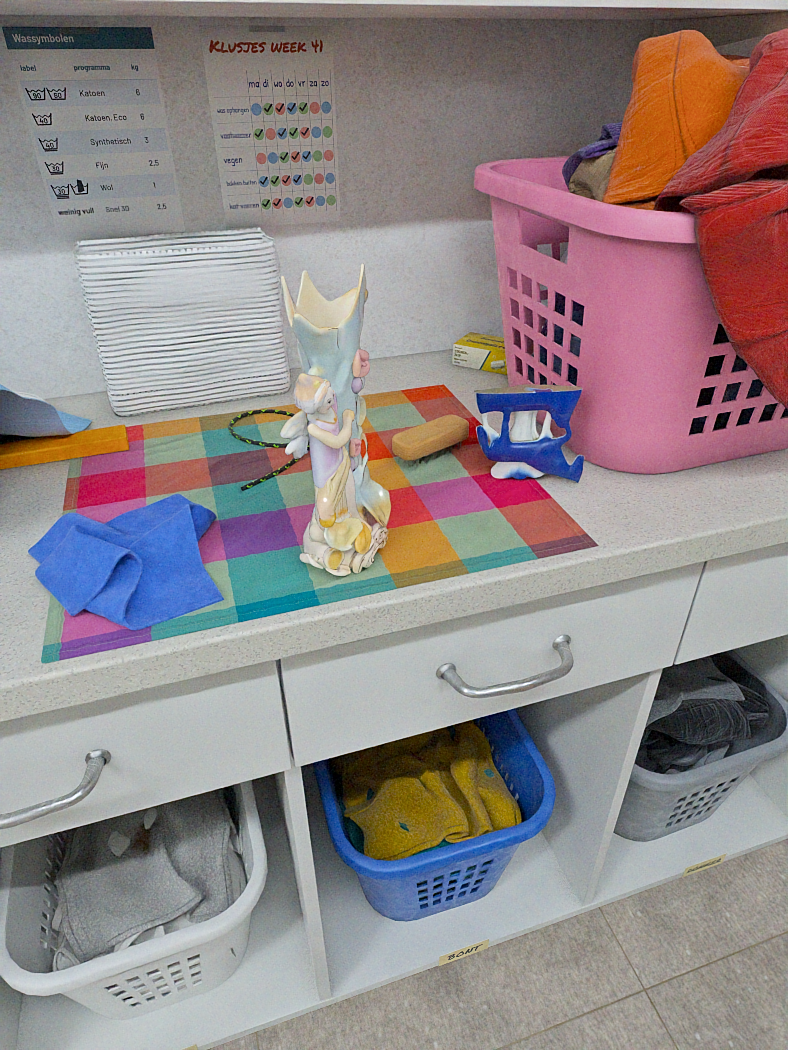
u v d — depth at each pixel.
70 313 0.869
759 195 0.516
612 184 0.655
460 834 1.073
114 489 0.717
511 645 0.685
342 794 1.187
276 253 0.820
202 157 0.822
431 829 1.078
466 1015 1.098
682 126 0.610
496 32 0.848
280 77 0.802
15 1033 0.991
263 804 1.301
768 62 0.551
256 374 0.887
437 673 0.670
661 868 1.194
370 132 0.864
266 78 0.798
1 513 0.682
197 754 0.630
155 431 0.828
